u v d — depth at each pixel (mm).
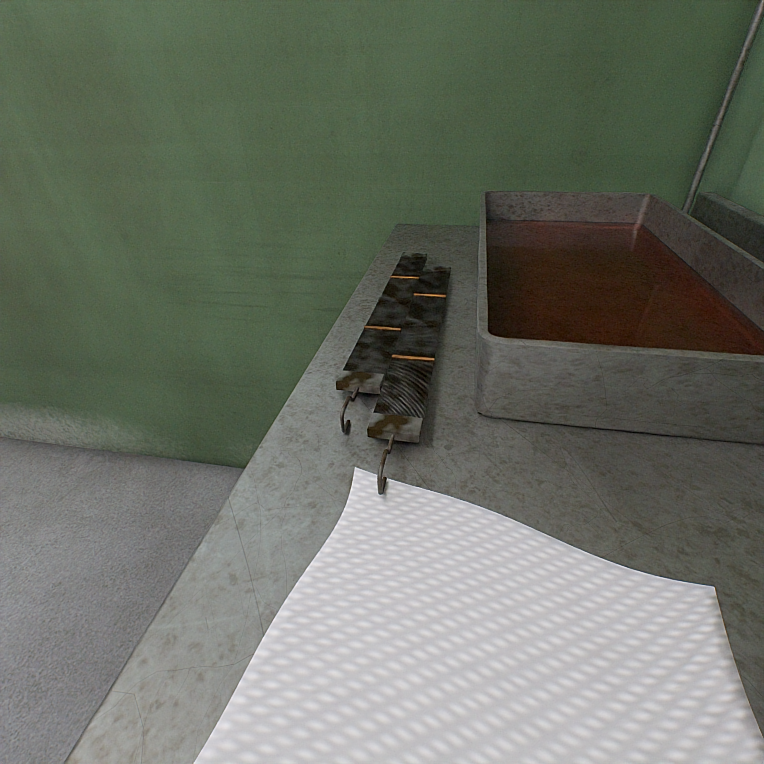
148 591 1022
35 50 749
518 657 181
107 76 751
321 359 383
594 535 229
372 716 165
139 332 1091
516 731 160
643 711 164
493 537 229
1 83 793
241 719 165
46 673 882
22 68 770
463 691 171
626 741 157
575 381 276
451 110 686
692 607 196
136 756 157
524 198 630
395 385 331
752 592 202
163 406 1243
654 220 577
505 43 625
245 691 173
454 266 571
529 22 606
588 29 599
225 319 1016
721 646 182
